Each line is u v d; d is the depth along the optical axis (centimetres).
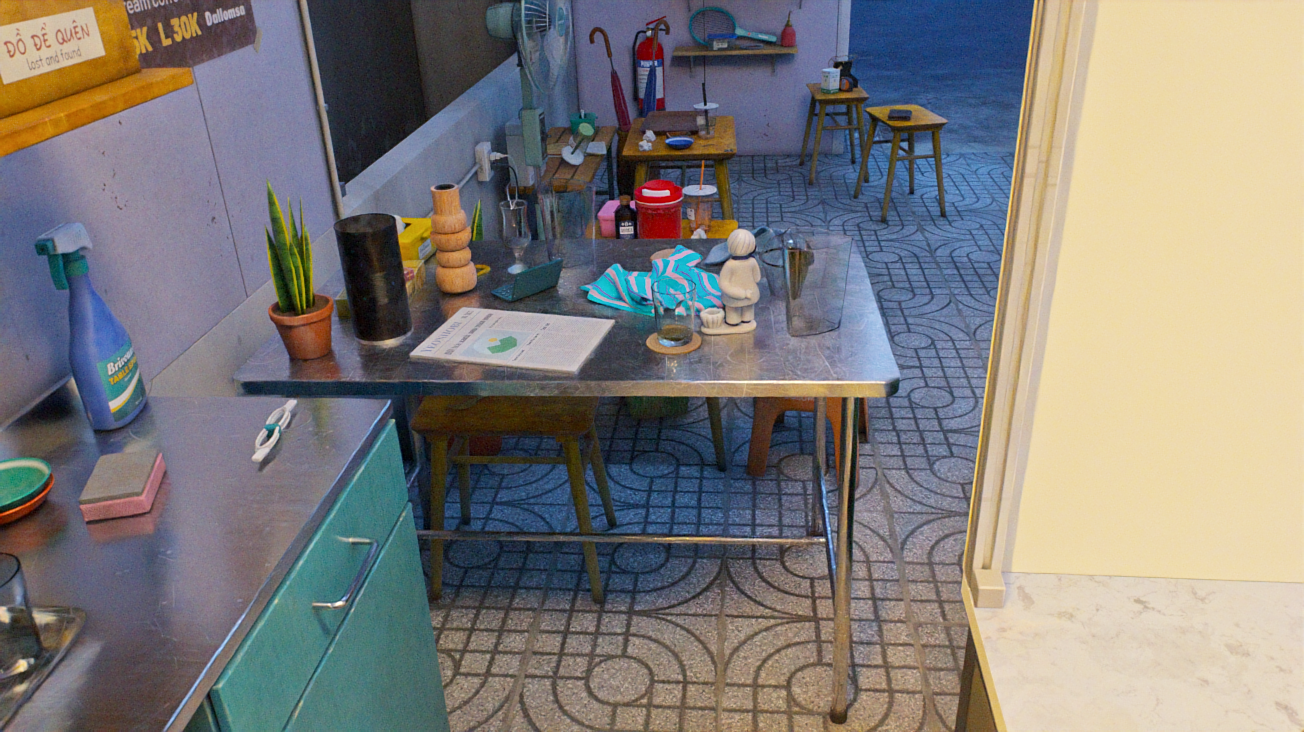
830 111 538.9
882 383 148.1
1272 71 79.9
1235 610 97.8
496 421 204.6
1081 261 88.6
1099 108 82.6
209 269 174.8
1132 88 81.6
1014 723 86.1
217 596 99.4
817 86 504.5
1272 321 89.1
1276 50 79.2
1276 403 92.6
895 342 330.0
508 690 194.9
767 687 193.0
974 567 100.9
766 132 547.2
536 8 298.4
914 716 185.0
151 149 157.6
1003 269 89.1
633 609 215.0
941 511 243.1
